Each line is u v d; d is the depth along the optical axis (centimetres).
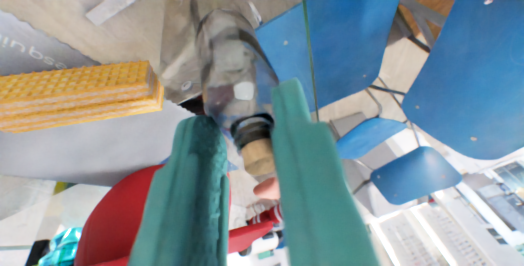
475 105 40.2
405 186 111.6
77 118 11.5
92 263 17.4
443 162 95.9
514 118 35.9
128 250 17.3
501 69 33.1
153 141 18.8
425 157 102.1
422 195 106.1
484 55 33.9
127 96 11.2
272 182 34.5
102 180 22.2
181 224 5.1
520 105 34.0
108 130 16.1
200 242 5.8
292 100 5.7
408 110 56.2
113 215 18.7
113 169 21.0
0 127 10.7
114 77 11.0
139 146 18.9
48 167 17.9
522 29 27.8
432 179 101.3
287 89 6.1
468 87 39.4
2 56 10.0
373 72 61.5
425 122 52.9
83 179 21.0
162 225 5.1
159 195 5.7
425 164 102.5
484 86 36.8
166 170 6.2
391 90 60.7
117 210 18.9
